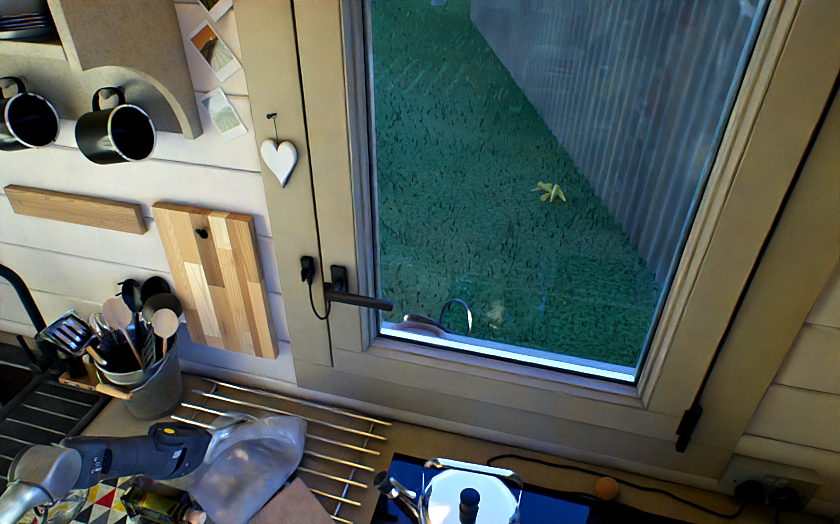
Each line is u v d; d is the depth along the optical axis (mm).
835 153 721
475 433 1253
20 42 717
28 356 1319
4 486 1146
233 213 1066
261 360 1311
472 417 1196
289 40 829
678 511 1113
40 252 1302
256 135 939
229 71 902
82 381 1345
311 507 1089
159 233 1120
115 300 1192
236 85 917
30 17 688
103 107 997
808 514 1109
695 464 1099
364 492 1143
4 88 975
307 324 1169
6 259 1354
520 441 1228
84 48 713
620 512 1043
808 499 1053
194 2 857
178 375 1290
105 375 1203
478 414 1186
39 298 1409
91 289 1331
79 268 1297
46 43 710
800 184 753
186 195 1082
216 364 1368
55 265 1315
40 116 1045
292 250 1063
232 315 1203
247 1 813
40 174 1156
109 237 1208
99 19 729
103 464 894
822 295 853
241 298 1165
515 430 1183
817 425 993
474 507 910
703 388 990
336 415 1304
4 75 1016
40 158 1131
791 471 1045
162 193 1096
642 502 1129
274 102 894
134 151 1003
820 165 733
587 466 1196
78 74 971
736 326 901
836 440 1000
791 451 1041
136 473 934
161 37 846
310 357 1227
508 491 970
